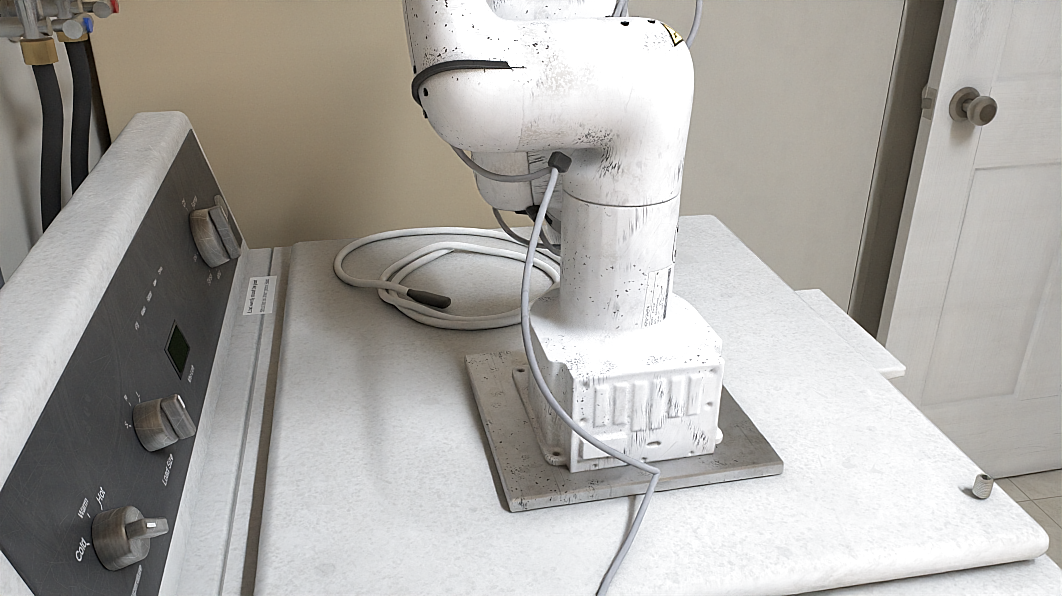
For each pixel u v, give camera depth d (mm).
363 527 573
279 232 1113
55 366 499
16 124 799
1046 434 2097
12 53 803
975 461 2082
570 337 620
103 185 738
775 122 1779
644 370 583
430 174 1118
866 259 1959
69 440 485
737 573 540
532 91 524
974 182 1746
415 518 581
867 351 789
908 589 563
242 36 1005
